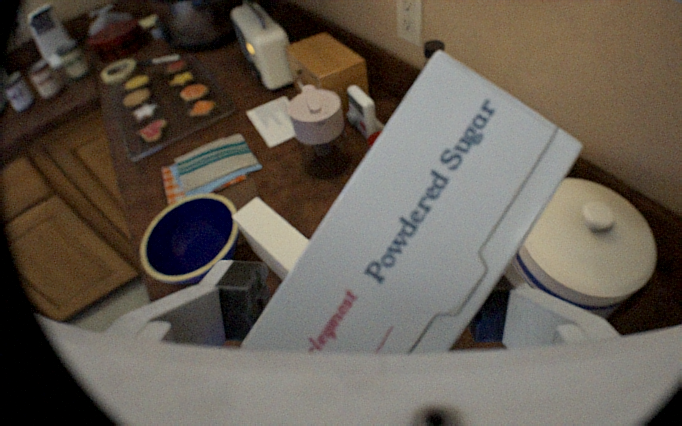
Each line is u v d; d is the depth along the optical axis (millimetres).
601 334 68
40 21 970
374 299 78
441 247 78
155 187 637
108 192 1114
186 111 788
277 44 768
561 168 79
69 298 1154
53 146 915
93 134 986
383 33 759
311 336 78
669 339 54
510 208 79
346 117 757
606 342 57
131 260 1298
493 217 78
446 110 79
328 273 79
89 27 1253
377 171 79
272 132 737
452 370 51
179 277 420
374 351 77
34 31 979
